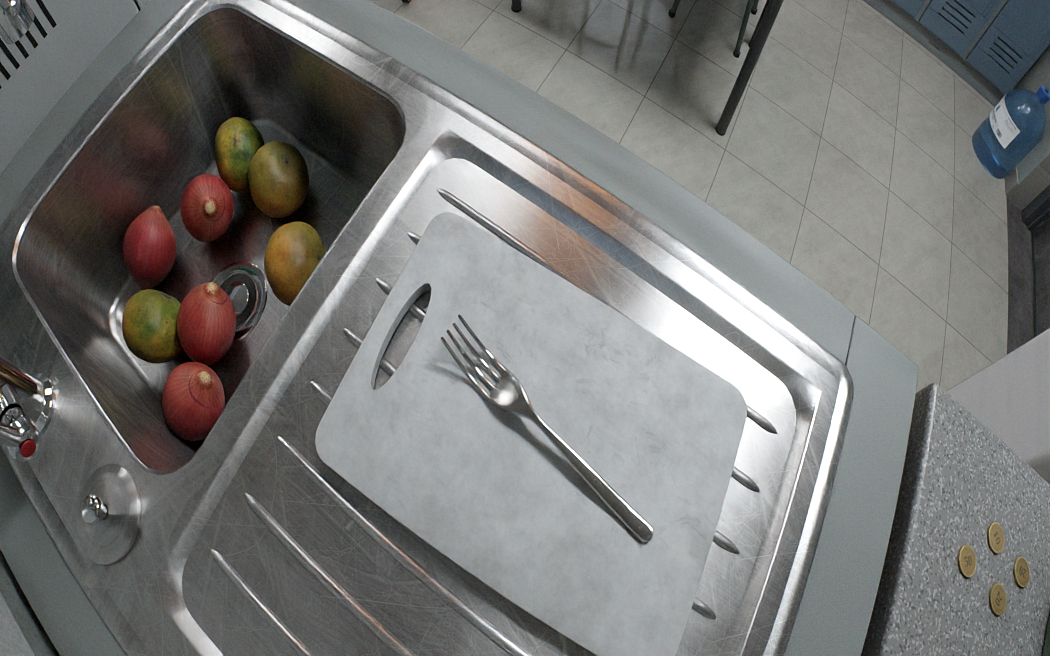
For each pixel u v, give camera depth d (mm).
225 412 365
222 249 597
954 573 345
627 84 1732
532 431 369
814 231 1563
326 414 364
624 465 363
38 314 383
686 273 429
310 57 514
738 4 1963
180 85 546
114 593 308
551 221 447
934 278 1536
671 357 394
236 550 336
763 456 382
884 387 404
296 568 336
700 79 1771
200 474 347
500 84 497
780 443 386
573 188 453
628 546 343
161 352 493
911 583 342
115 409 385
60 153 448
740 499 370
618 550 342
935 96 1900
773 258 443
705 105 1724
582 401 379
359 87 500
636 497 355
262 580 330
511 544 340
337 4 535
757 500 370
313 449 367
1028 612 329
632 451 367
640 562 339
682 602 330
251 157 582
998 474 377
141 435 393
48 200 436
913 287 1515
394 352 398
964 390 1192
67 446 342
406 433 363
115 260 547
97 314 529
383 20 526
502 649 326
